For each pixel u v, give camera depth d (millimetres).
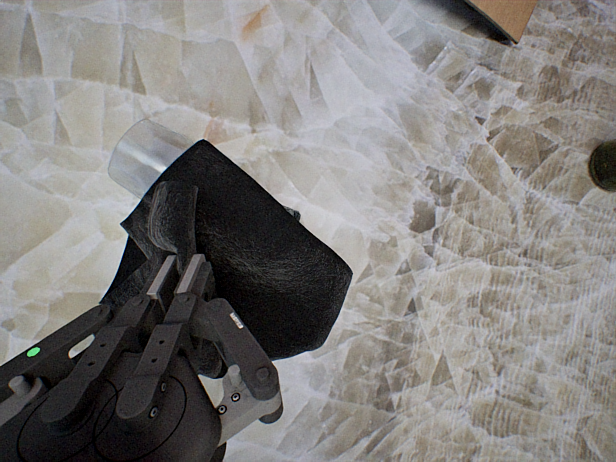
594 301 365
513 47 362
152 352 134
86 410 119
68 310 303
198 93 322
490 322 350
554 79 367
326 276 290
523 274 356
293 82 333
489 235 353
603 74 374
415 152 346
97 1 314
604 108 373
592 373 362
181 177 252
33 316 300
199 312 166
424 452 338
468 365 346
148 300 168
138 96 315
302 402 325
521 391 352
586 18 374
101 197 309
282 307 299
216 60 325
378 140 342
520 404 351
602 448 361
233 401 127
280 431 322
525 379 353
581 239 365
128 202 312
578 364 361
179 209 197
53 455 108
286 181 329
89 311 163
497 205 355
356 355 333
